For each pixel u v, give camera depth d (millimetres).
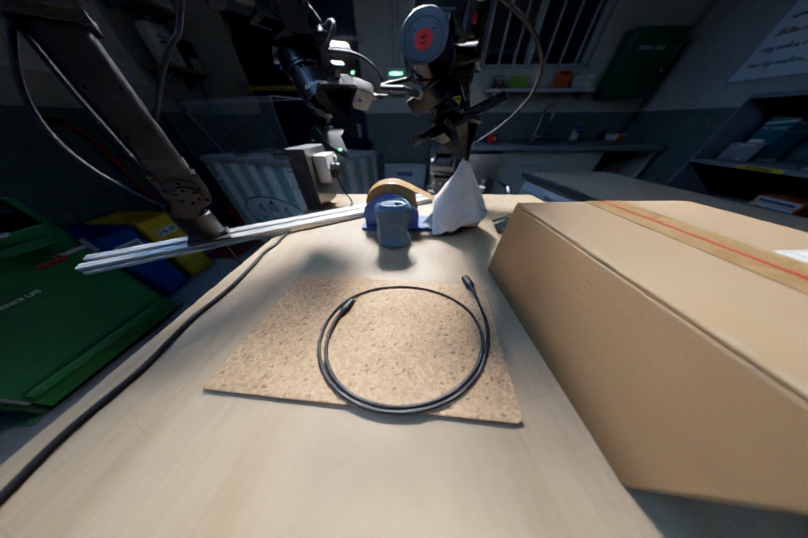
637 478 141
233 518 139
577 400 187
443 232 485
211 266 1709
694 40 1634
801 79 1183
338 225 536
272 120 2148
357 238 475
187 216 375
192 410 192
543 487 150
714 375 105
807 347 97
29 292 787
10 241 747
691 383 113
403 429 179
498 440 173
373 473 157
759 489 92
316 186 586
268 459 164
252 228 487
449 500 145
